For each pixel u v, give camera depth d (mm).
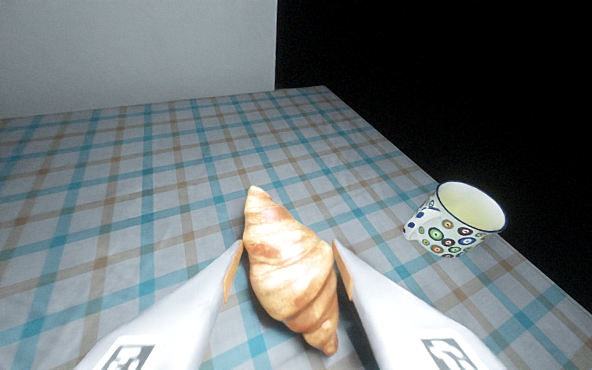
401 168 482
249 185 410
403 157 511
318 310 147
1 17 417
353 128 580
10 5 412
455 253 317
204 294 105
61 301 258
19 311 248
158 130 502
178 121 533
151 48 537
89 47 493
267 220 155
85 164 411
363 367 240
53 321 245
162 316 91
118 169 409
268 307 145
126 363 72
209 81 643
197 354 83
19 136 448
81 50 492
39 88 509
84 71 519
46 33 454
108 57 518
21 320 243
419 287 306
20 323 241
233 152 471
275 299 140
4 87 485
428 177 469
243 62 643
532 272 336
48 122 488
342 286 298
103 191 372
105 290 270
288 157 475
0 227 314
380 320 90
